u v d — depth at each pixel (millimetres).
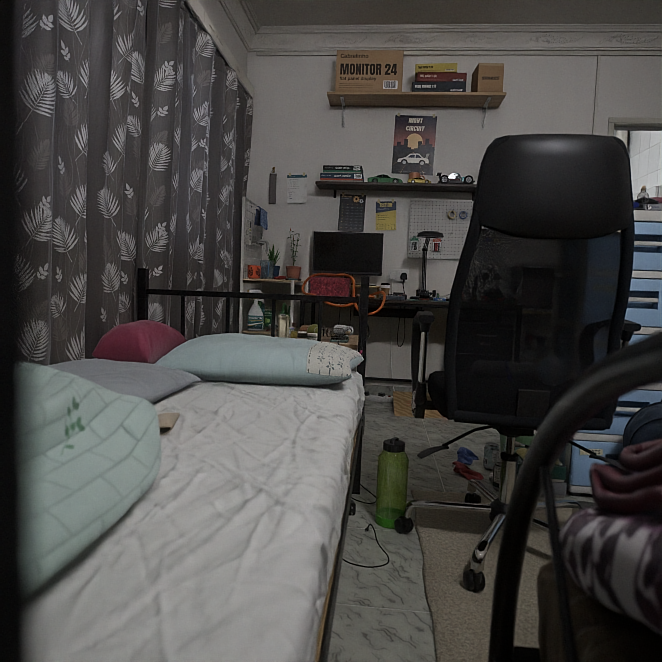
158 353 1817
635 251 2076
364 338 2041
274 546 612
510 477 1640
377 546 1670
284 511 719
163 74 2254
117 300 1959
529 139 1279
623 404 2123
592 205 1267
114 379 1229
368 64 3667
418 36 3746
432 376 1788
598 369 407
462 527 1817
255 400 1408
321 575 670
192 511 706
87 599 503
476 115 3799
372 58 3662
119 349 1739
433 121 3832
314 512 733
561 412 489
